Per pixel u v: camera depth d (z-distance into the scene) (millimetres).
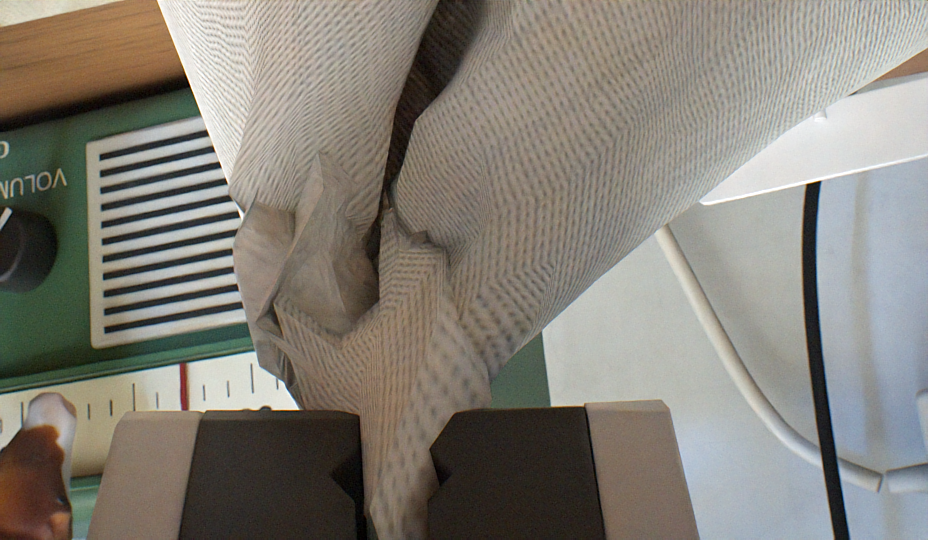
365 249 108
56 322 512
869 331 645
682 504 89
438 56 110
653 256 683
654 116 102
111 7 469
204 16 116
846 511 627
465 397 99
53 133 535
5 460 455
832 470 591
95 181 519
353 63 98
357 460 95
